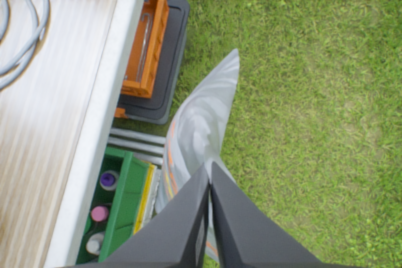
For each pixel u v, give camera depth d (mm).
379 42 1156
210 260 1049
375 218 1051
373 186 1070
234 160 1081
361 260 1015
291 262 70
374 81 1111
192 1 1201
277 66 1149
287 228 1057
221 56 1171
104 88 405
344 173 1074
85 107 400
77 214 383
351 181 1075
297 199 1072
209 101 209
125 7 424
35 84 408
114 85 415
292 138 1102
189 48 1181
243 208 91
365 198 1064
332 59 1152
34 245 373
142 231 82
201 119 164
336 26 1174
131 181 752
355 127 1104
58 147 392
